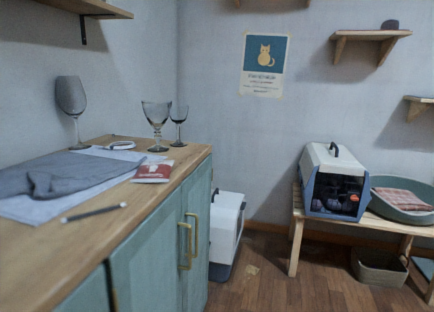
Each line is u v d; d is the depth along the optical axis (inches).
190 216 31.63
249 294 52.30
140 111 51.88
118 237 17.36
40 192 20.50
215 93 66.28
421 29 52.39
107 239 16.40
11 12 26.14
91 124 38.88
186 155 33.25
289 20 57.61
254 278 56.49
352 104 59.27
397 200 52.41
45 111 31.04
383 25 50.91
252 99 64.46
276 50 59.95
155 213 22.13
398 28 50.58
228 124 67.74
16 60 27.08
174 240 27.21
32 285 12.73
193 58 65.14
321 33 56.81
